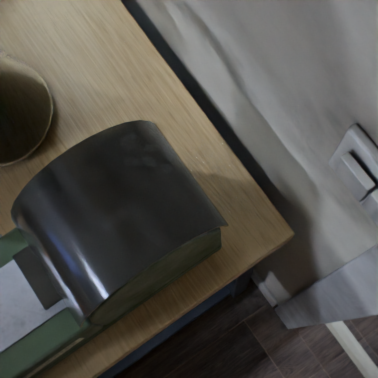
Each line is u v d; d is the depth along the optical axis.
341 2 0.329
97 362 0.672
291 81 0.468
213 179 0.710
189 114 0.730
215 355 1.498
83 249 0.545
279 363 1.484
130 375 1.499
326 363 1.478
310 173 0.572
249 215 0.698
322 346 1.487
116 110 0.737
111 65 0.751
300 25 0.392
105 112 0.737
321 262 0.766
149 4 0.741
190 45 0.683
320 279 0.814
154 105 0.736
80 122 0.736
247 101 0.613
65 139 0.733
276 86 0.506
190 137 0.724
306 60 0.418
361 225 0.532
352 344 1.481
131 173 0.556
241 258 0.688
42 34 0.766
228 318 1.515
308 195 0.626
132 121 0.733
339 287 0.692
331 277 0.696
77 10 0.770
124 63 0.750
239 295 1.526
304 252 0.822
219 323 1.514
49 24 0.768
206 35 0.600
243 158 0.800
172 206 0.559
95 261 0.550
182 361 1.499
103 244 0.535
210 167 0.714
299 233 0.776
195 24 0.612
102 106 0.739
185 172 0.714
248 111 0.633
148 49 0.752
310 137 0.508
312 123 0.483
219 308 1.522
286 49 0.438
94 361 0.672
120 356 0.672
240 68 0.566
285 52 0.443
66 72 0.752
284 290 1.236
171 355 1.504
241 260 0.687
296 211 0.717
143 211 0.541
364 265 0.545
